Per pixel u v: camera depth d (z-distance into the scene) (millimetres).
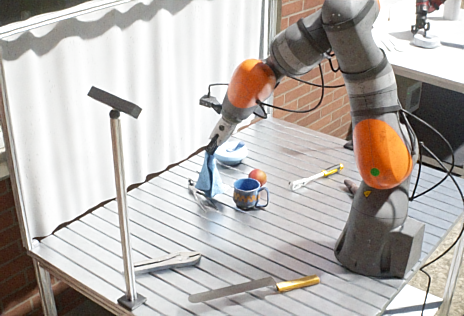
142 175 2327
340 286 1831
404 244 1829
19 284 2208
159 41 2178
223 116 1978
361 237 1860
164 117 2326
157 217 2134
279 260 1938
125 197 1584
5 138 1779
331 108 3625
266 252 1973
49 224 2017
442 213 2184
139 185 2556
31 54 1765
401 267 1854
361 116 1704
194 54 2350
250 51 2644
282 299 1777
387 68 1672
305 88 3328
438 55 3930
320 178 2388
